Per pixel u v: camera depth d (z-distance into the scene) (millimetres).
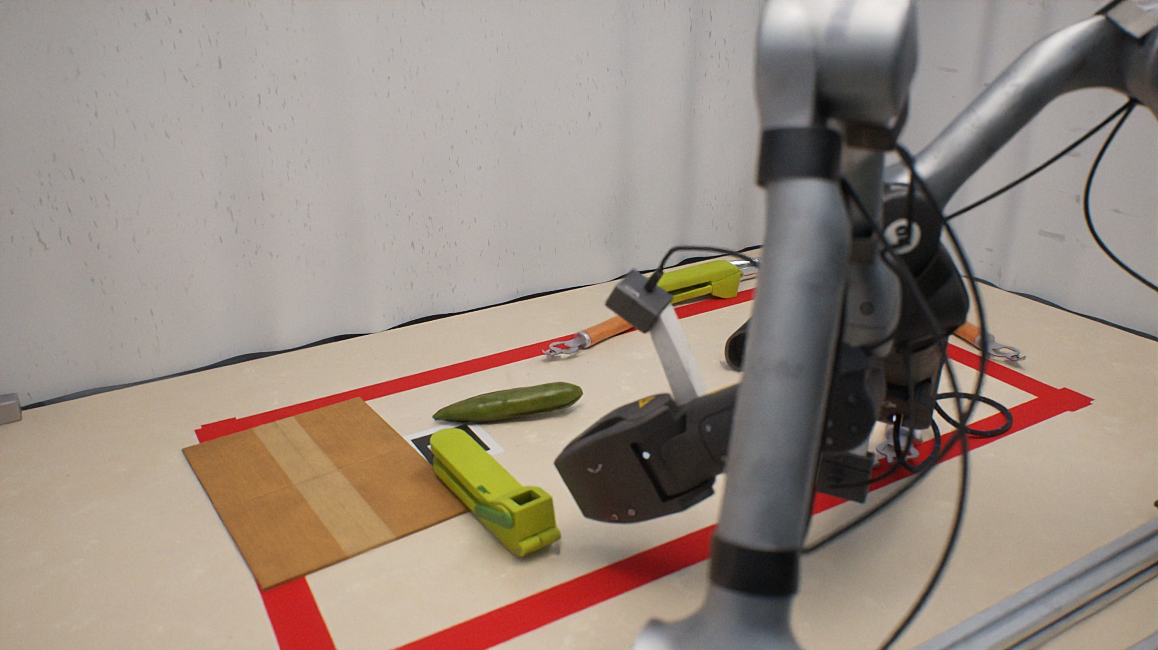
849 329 621
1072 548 822
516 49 1300
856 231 587
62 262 1098
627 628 736
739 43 1494
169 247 1147
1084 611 731
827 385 470
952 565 803
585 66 1362
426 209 1316
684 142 1499
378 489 926
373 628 742
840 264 461
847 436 644
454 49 1252
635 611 755
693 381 740
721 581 465
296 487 932
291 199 1207
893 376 798
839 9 448
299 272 1245
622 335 1292
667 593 775
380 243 1281
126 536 866
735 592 459
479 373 1185
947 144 664
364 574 807
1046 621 701
